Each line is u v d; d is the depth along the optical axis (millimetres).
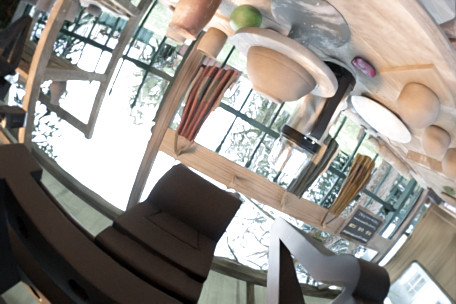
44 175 875
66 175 895
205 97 735
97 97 728
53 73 401
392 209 1124
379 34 204
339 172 1040
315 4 219
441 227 1134
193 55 738
